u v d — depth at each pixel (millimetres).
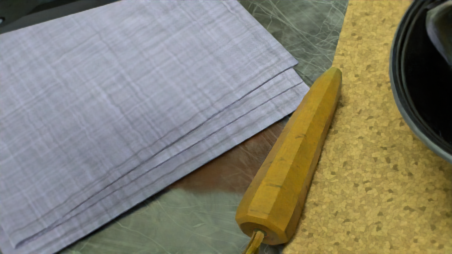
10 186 732
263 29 764
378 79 713
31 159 743
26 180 733
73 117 757
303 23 763
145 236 688
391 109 696
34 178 733
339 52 735
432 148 577
